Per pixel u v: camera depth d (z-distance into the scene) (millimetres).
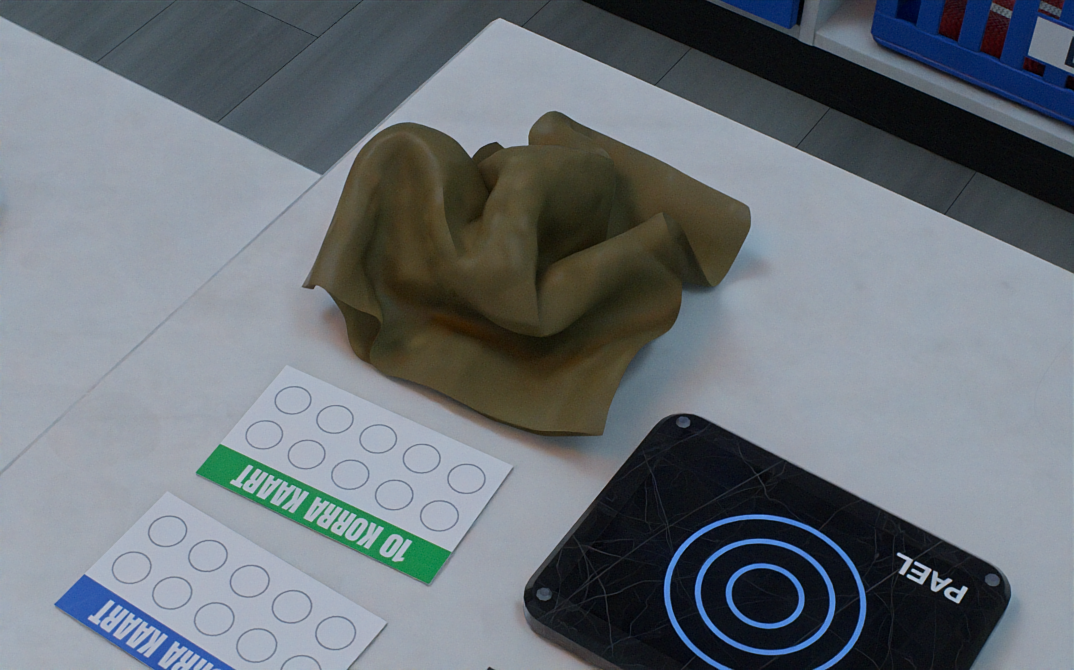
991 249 708
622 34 2188
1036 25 1855
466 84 763
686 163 735
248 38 2168
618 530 603
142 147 952
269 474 628
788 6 1988
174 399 650
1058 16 1991
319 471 629
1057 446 646
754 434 646
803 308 686
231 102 2094
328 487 625
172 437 639
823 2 1992
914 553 600
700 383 661
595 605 584
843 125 2093
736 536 603
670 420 634
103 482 626
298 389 653
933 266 702
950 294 692
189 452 635
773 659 572
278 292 685
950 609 586
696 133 747
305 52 2153
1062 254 1968
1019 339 678
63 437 638
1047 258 1963
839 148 2068
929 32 1941
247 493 623
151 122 965
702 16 2133
